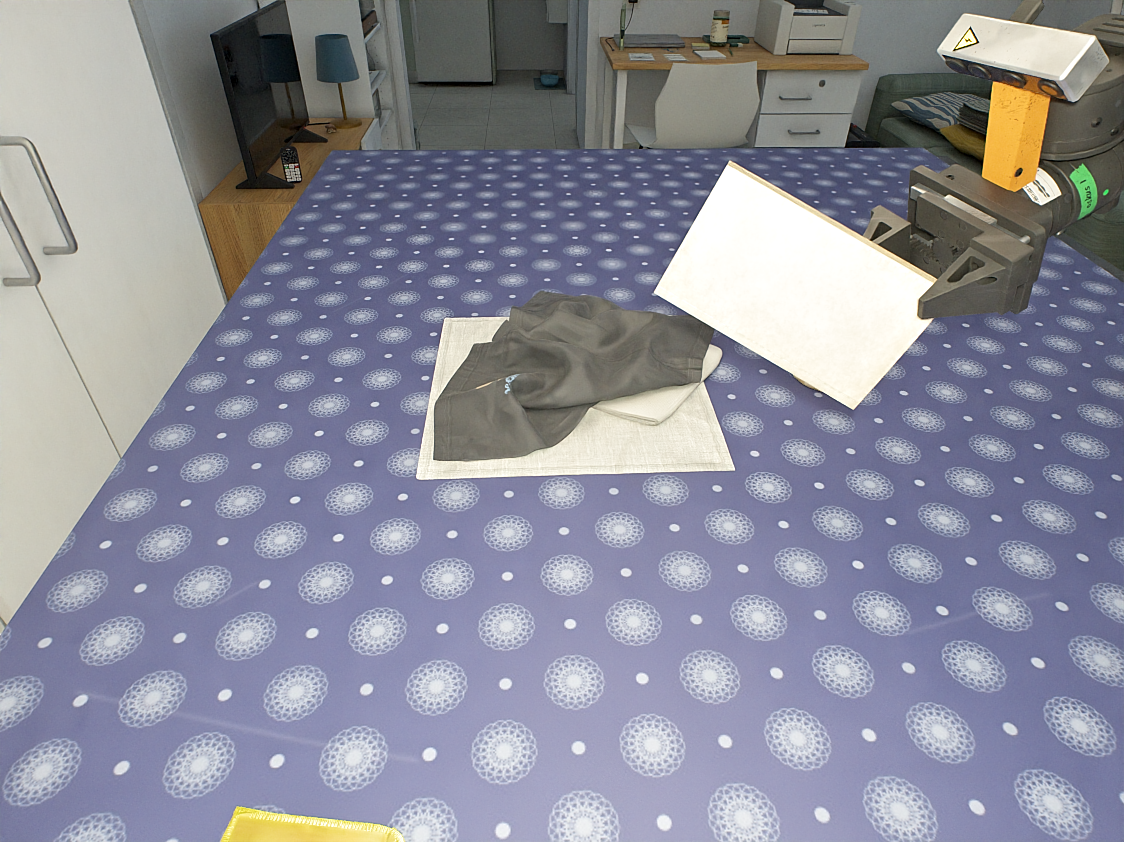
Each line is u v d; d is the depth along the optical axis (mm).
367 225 1194
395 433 751
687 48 3200
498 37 6066
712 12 3388
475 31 5452
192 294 1223
